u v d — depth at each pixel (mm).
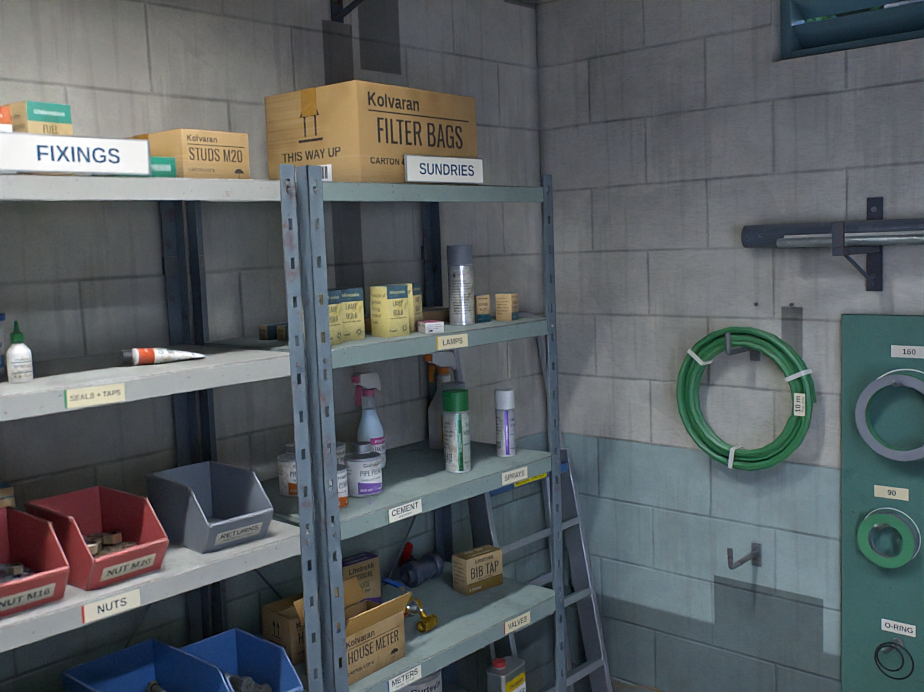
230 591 2352
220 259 2294
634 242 2973
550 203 2493
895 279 2466
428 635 2351
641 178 2934
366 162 2097
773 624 2789
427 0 2769
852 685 2631
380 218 2668
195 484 2038
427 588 2670
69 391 1568
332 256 2547
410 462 2526
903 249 2446
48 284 1992
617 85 2958
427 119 2251
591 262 3087
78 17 2016
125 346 2123
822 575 2675
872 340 2502
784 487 2724
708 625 2933
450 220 2877
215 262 2284
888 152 2447
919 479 2458
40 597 1583
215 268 2285
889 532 2522
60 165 1540
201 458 2277
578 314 3141
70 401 1570
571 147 3094
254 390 2381
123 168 1619
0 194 1476
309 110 2160
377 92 2117
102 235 2074
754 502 2791
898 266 2458
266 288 2395
